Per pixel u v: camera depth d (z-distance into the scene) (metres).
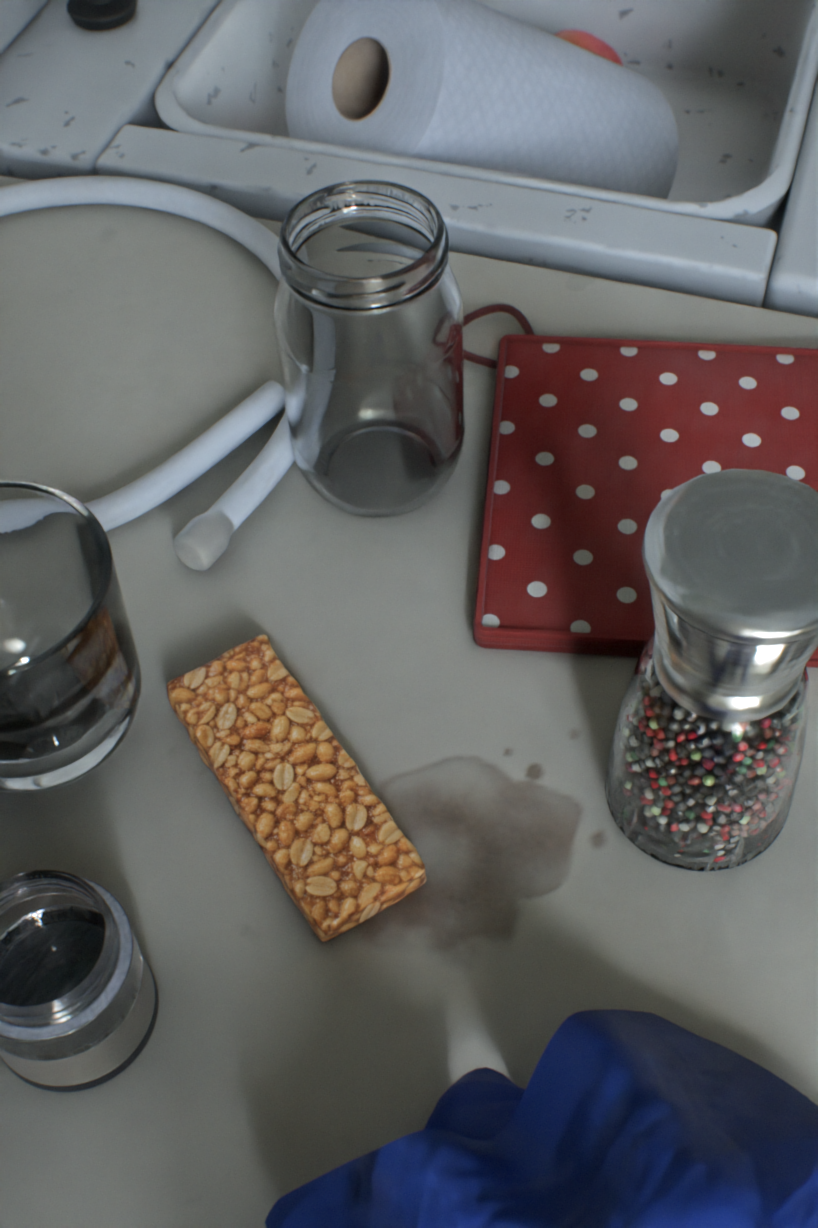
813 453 0.603
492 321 0.671
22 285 0.697
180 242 0.713
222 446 0.612
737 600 0.396
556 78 0.820
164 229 0.720
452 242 0.727
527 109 0.801
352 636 0.562
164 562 0.588
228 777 0.508
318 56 0.809
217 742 0.516
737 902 0.489
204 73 0.836
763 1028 0.461
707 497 0.419
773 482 0.422
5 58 0.824
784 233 0.709
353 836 0.491
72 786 0.524
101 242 0.716
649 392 0.627
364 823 0.494
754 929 0.483
